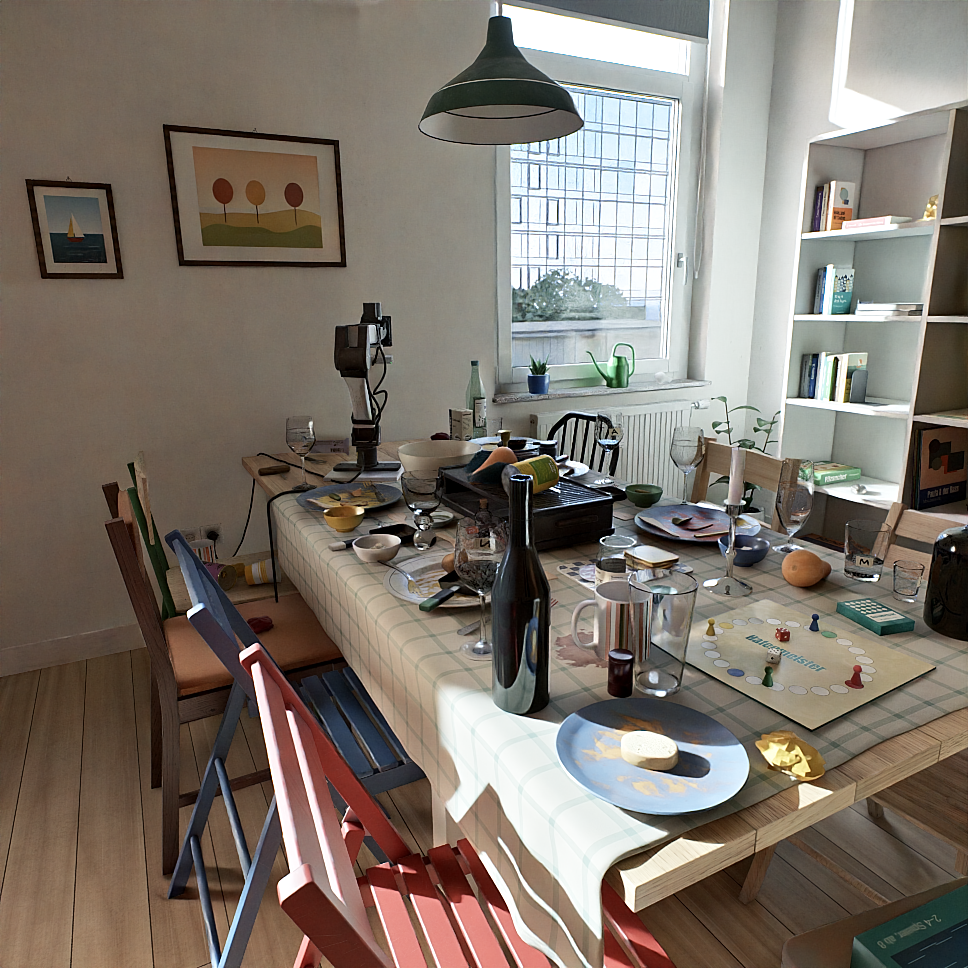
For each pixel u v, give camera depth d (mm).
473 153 2886
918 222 2609
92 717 2238
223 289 2565
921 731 844
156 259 2447
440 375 3031
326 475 2102
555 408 3339
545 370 3257
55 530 2484
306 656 1647
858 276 3217
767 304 3703
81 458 2473
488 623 1139
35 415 2382
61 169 2269
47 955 1415
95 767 1994
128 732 2156
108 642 2635
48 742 2112
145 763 2008
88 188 2302
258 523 2809
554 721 871
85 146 2285
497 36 1441
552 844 726
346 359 1956
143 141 2355
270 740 741
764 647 1040
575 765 766
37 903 1540
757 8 3375
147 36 2298
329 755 980
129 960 1402
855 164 3106
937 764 1255
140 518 1845
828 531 3529
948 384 2779
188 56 2361
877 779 775
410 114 2736
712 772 758
